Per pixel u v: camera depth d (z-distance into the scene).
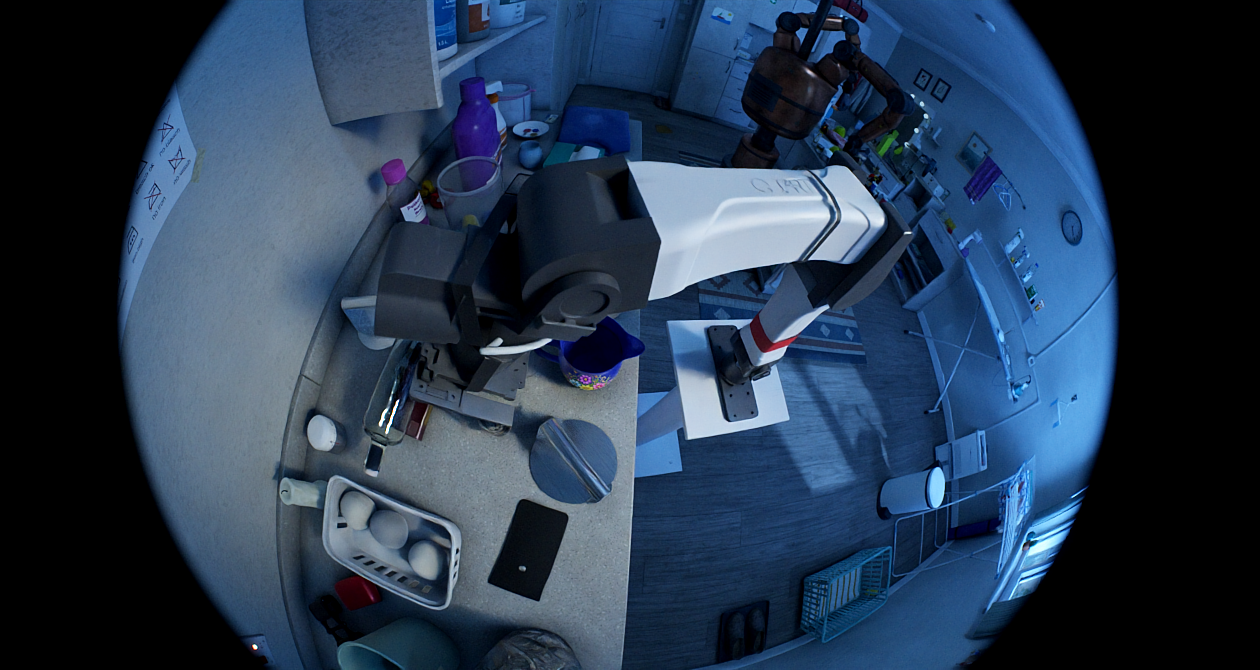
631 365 0.556
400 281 0.126
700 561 1.087
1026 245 0.825
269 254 0.268
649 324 1.668
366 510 0.301
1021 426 0.735
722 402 0.552
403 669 0.113
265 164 0.208
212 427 0.126
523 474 0.432
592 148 0.794
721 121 3.205
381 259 0.575
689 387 0.558
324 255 0.417
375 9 0.181
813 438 1.465
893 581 0.943
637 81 3.233
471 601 0.303
